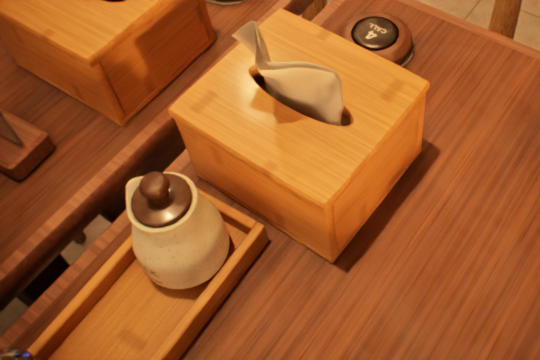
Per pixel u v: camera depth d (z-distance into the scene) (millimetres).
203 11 577
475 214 494
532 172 515
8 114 535
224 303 457
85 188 516
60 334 431
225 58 482
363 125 442
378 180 473
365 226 490
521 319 445
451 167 520
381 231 487
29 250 485
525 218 491
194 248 420
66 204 508
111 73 513
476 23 1656
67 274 473
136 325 441
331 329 444
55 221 499
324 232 439
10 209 506
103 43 495
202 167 498
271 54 484
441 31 611
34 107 567
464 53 593
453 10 1687
